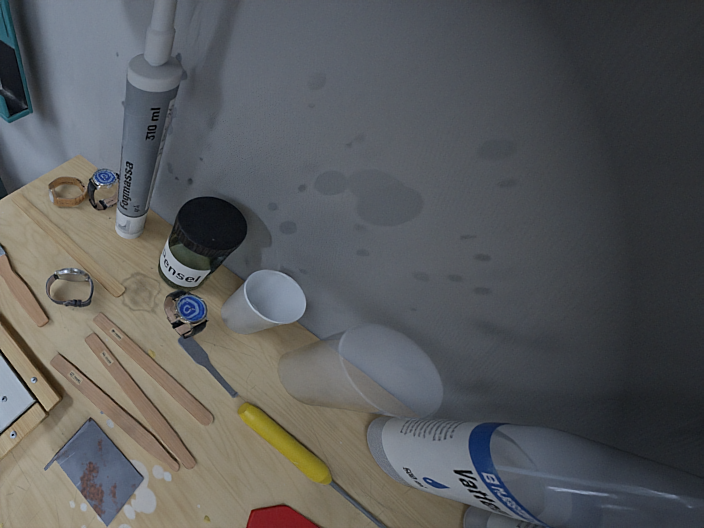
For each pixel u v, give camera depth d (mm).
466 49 135
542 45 121
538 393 203
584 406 188
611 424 184
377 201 202
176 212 385
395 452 249
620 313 152
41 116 500
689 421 158
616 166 126
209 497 256
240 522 248
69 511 249
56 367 302
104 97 347
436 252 195
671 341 145
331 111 189
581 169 133
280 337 329
